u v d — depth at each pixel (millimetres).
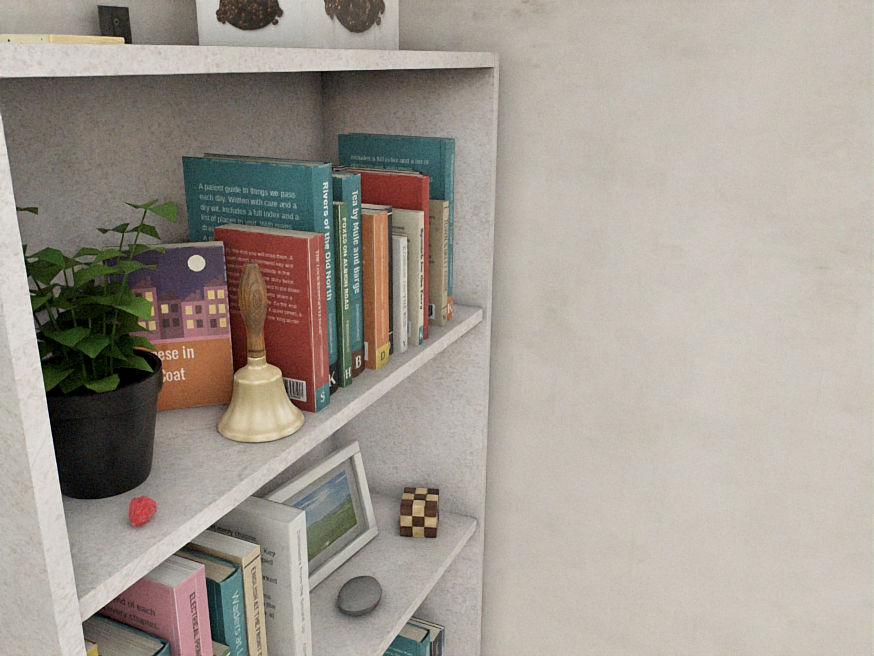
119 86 822
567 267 1127
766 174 986
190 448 729
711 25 964
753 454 1092
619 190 1066
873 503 1045
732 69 968
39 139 746
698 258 1048
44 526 485
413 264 964
